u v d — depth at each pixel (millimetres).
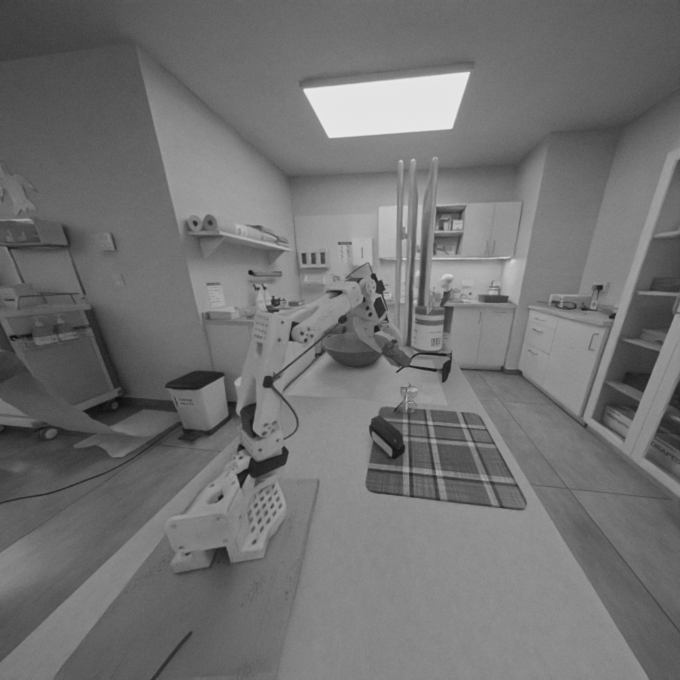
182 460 1447
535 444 1595
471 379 2610
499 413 1958
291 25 1177
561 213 2203
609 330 1549
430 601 206
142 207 1534
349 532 261
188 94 1579
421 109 1719
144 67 1314
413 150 2332
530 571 227
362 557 238
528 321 2499
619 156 1976
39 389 1187
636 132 1836
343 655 176
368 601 205
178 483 1286
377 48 1294
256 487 273
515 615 197
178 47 1291
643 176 1769
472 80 1502
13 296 1665
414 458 366
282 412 492
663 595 838
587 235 2229
